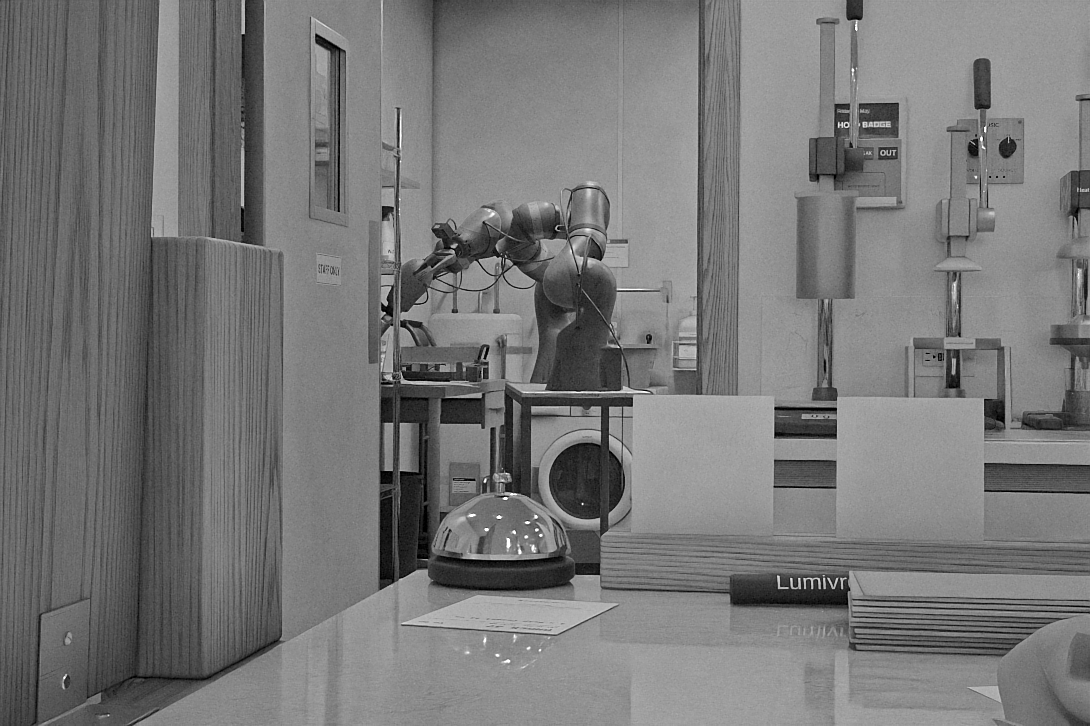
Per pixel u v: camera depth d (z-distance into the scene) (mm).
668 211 8127
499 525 950
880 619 765
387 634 800
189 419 698
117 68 654
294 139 3664
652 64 8132
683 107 8110
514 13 8239
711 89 3090
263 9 3462
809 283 2891
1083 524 2409
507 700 655
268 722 615
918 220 3048
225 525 718
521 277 8248
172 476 700
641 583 948
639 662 734
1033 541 937
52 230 606
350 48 4083
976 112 3030
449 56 8295
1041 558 912
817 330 3008
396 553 5904
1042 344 3004
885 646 764
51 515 615
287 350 3629
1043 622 752
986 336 3019
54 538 618
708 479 966
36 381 599
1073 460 2391
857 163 2932
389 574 6134
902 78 3050
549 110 8216
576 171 8198
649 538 947
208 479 699
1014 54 3018
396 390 5897
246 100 3470
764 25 3090
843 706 648
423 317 8156
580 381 5587
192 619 699
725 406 967
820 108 2915
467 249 5883
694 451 969
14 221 578
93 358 644
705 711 637
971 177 3026
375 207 4317
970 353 3019
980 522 940
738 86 3082
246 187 3472
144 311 690
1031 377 3007
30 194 588
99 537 656
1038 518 2420
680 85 8111
